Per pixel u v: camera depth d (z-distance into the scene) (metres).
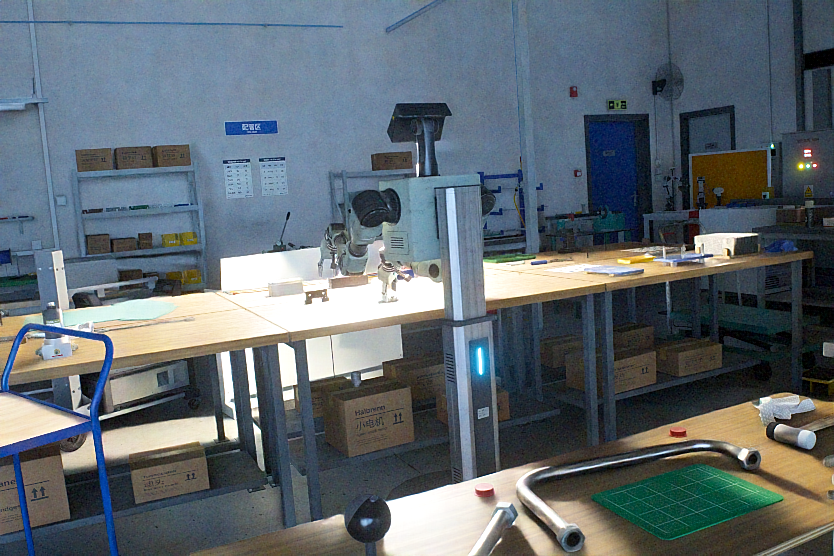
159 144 7.600
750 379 4.555
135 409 4.496
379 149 8.680
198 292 7.592
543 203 9.760
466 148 9.188
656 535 1.247
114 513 2.787
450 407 2.386
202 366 6.091
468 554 1.239
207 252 7.906
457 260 2.301
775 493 1.363
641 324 4.894
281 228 8.241
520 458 3.556
